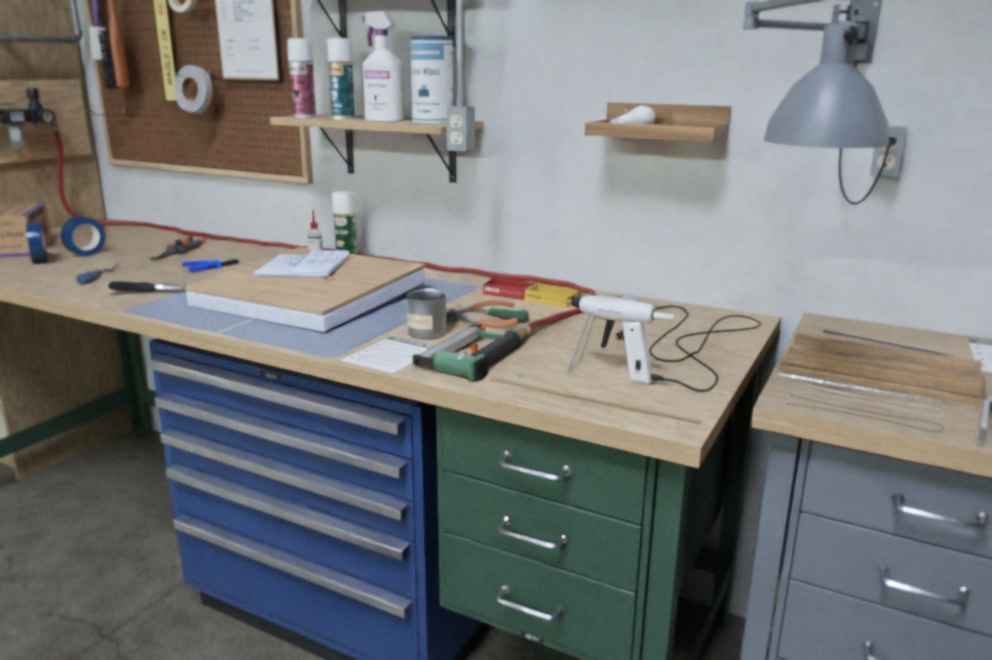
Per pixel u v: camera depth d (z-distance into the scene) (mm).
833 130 1013
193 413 1855
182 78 2430
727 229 1869
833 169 1722
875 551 1328
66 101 2723
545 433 1400
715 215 1873
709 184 1859
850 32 1008
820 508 1353
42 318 2794
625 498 1359
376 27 1996
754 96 1755
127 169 2828
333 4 2212
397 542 1683
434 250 2291
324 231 2470
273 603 1972
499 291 1993
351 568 1791
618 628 1448
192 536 2057
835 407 1321
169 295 1985
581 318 1834
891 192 1681
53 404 2885
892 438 1227
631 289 2031
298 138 2381
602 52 1889
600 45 1887
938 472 1243
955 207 1632
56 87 2684
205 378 1797
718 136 1719
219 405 1853
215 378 1780
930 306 1708
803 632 1436
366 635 1835
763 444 1982
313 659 1990
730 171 1827
